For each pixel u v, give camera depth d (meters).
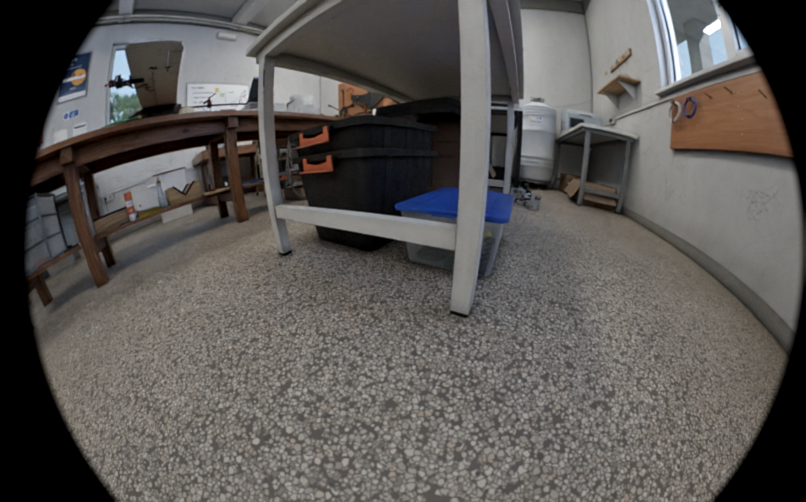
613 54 1.142
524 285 0.514
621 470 0.100
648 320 0.322
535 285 0.511
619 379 0.223
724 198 0.335
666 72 0.563
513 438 0.190
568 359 0.290
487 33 0.224
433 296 0.486
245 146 2.146
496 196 0.718
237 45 1.827
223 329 0.338
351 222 0.467
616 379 0.226
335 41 0.475
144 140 0.465
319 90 3.732
